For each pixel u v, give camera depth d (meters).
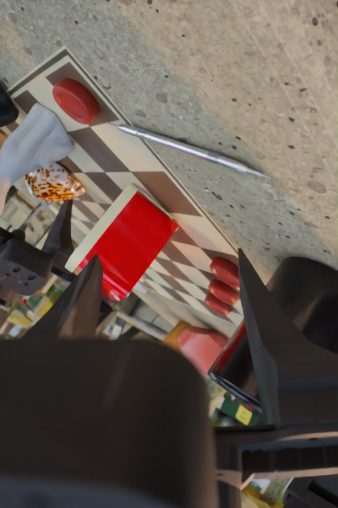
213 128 0.219
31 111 0.322
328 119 0.170
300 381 0.118
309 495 0.323
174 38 0.174
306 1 0.141
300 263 0.282
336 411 0.116
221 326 0.667
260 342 0.147
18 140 0.317
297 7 0.140
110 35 0.197
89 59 0.227
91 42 0.211
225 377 0.256
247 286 0.166
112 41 0.200
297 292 0.269
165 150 0.272
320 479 0.335
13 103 0.355
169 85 0.208
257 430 0.135
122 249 0.337
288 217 0.253
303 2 0.140
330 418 0.115
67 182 0.434
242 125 0.203
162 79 0.206
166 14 0.163
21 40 0.250
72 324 0.161
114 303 0.762
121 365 0.050
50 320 0.156
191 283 0.539
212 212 0.314
